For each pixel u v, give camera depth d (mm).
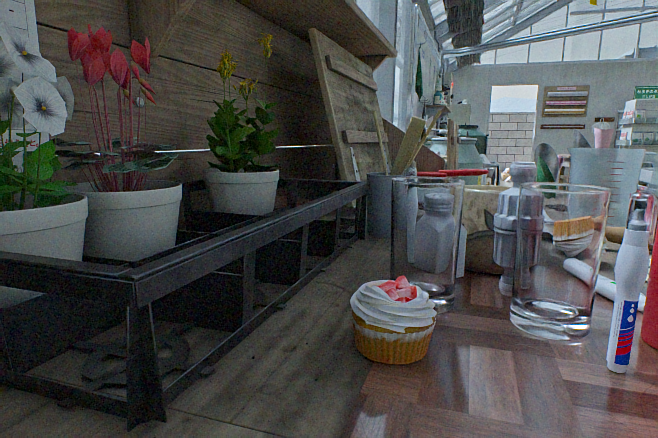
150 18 558
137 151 418
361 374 301
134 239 415
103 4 531
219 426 245
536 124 7850
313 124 1251
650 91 4274
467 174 1305
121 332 361
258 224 341
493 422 249
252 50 886
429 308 321
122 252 413
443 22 5308
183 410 259
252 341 347
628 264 286
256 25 895
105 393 276
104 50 430
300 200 894
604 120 7490
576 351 333
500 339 352
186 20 682
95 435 237
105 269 222
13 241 296
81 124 513
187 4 548
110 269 222
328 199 491
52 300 313
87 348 325
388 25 2634
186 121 699
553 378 295
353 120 1008
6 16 420
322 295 451
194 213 647
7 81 362
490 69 7931
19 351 292
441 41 5359
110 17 542
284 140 1067
